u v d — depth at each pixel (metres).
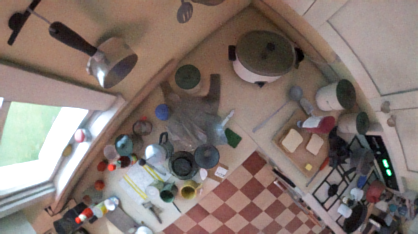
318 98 0.813
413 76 0.168
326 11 0.284
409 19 0.108
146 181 0.826
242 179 1.726
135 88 0.716
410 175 0.274
